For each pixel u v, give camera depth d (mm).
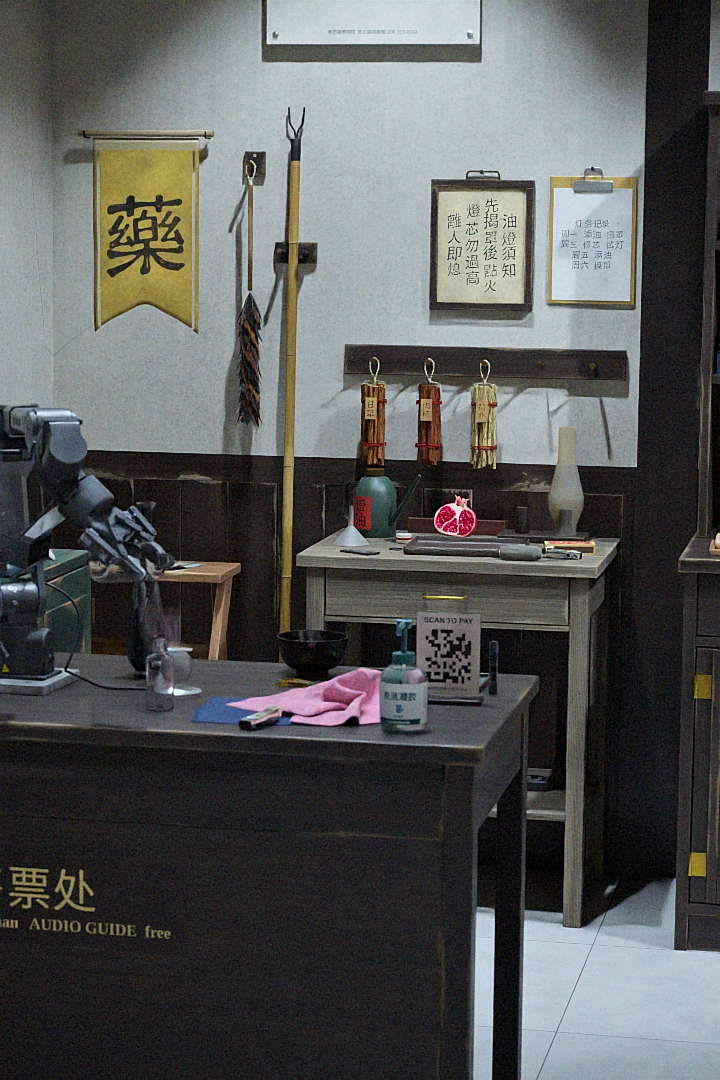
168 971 3894
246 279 6071
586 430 5952
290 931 3847
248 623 6176
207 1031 3894
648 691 5996
